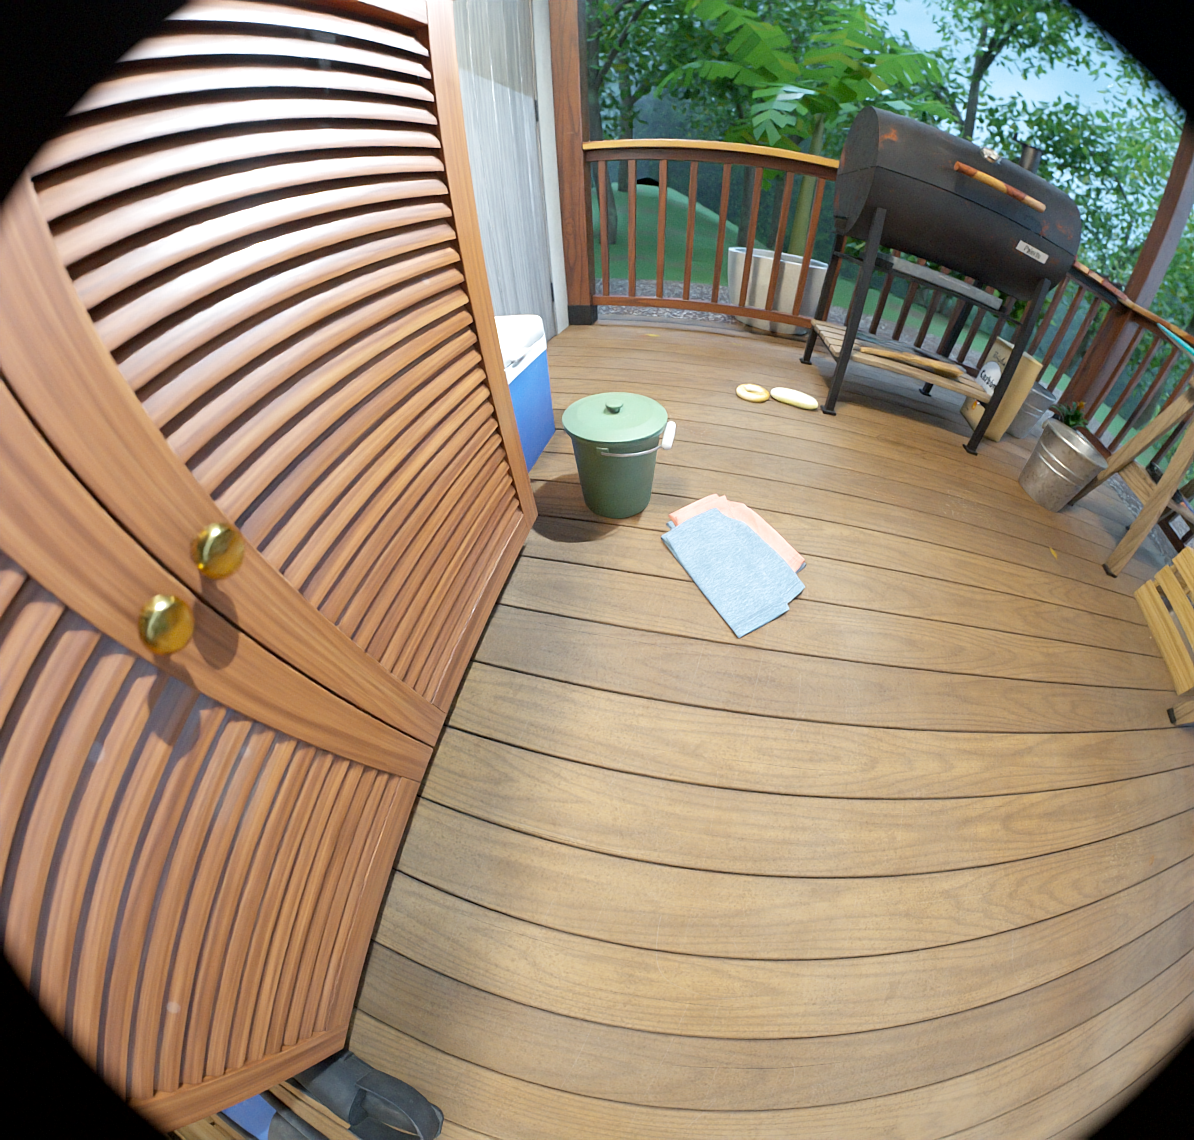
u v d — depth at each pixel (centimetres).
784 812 46.0
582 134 95.3
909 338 203.6
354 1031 23.1
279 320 16.5
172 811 11.8
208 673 15.8
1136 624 59.7
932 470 97.7
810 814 45.5
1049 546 78.5
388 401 29.2
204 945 10.5
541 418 91.3
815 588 70.0
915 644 61.6
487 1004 29.5
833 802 46.2
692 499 85.3
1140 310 61.9
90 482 7.6
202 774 14.9
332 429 24.6
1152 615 57.6
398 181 20.0
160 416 10.8
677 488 87.6
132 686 10.8
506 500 58.3
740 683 58.7
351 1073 17.2
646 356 140.4
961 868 36.9
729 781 49.3
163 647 11.2
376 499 31.3
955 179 47.6
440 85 16.2
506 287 108.4
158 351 9.5
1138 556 77.8
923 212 59.2
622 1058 25.6
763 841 43.8
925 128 42.7
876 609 66.8
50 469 5.4
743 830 44.9
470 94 51.1
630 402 70.1
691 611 67.1
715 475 90.8
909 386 140.5
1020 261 56.7
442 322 33.6
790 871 40.9
